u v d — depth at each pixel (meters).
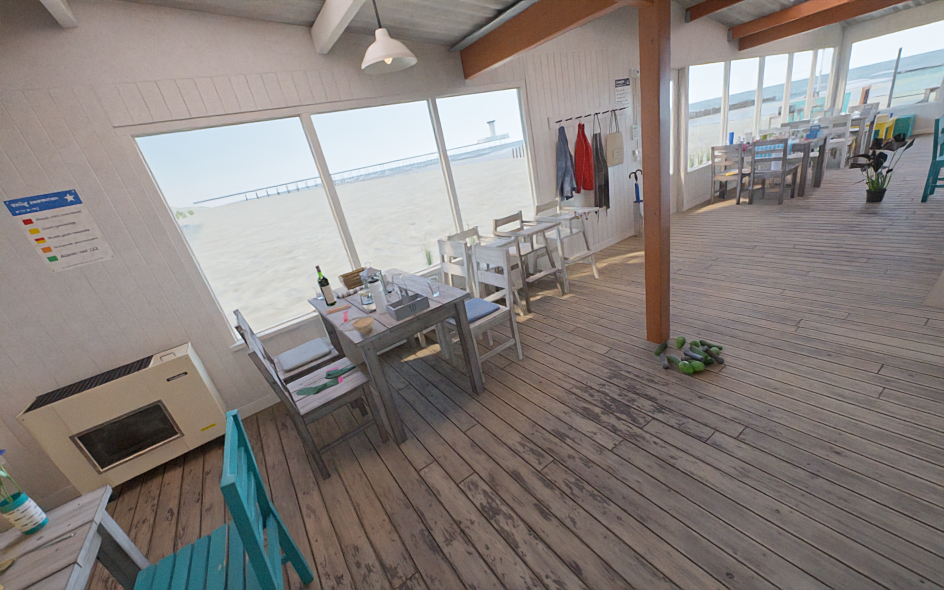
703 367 2.309
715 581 1.315
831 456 1.657
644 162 2.282
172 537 1.974
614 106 4.513
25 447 2.253
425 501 1.866
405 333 2.166
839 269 3.200
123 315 2.377
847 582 1.240
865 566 1.269
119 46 2.122
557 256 4.534
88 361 2.330
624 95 4.598
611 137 4.526
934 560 1.247
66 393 2.159
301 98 2.676
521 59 3.652
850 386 2.000
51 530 1.131
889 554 1.287
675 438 1.916
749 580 1.298
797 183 6.127
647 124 2.181
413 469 2.077
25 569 1.014
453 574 1.515
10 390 2.166
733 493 1.591
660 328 2.645
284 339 2.958
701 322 2.867
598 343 2.893
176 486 2.338
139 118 2.229
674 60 5.015
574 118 4.185
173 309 2.516
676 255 4.253
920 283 2.762
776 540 1.396
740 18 5.358
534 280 3.527
